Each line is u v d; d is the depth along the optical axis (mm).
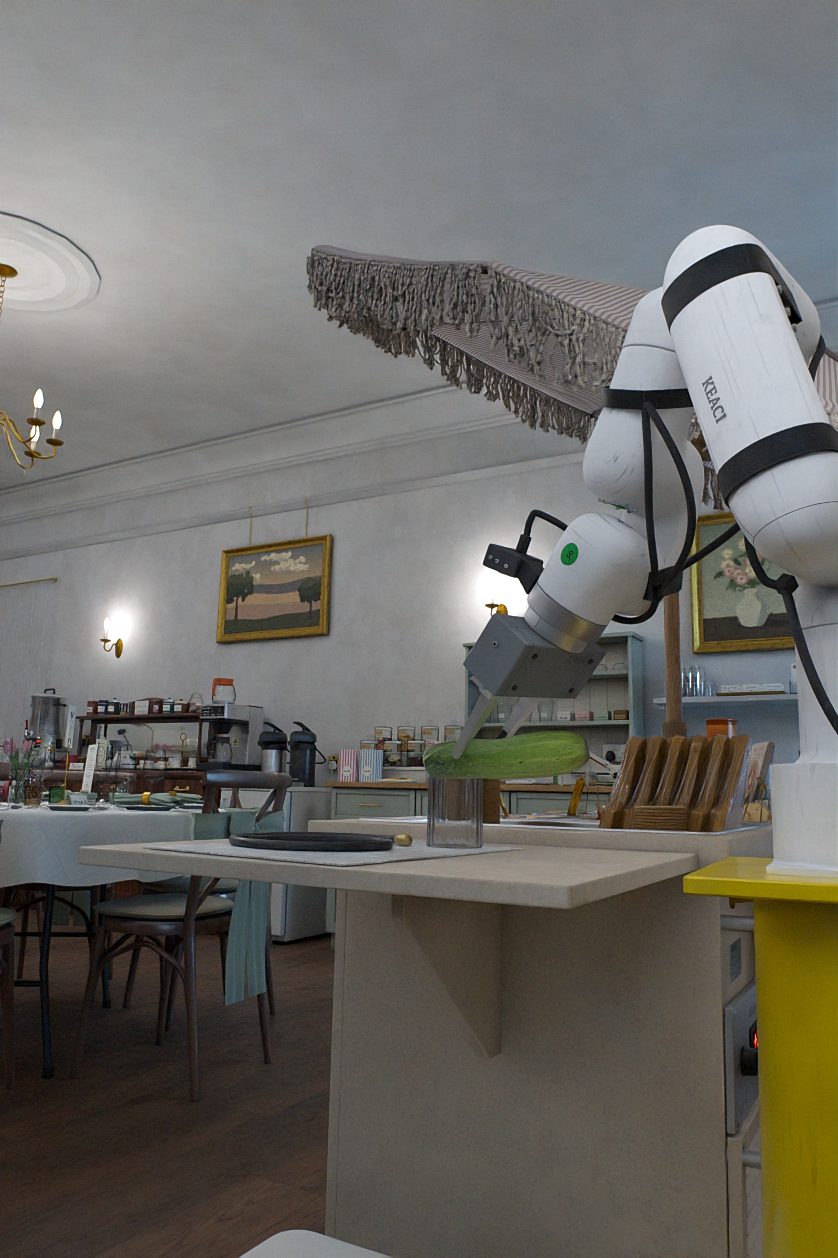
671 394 758
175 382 5250
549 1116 1098
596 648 869
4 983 2400
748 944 1186
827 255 3852
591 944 1110
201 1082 2511
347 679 5453
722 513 4439
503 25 2720
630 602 809
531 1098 1113
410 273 1199
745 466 583
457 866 797
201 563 6239
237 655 5928
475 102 3040
